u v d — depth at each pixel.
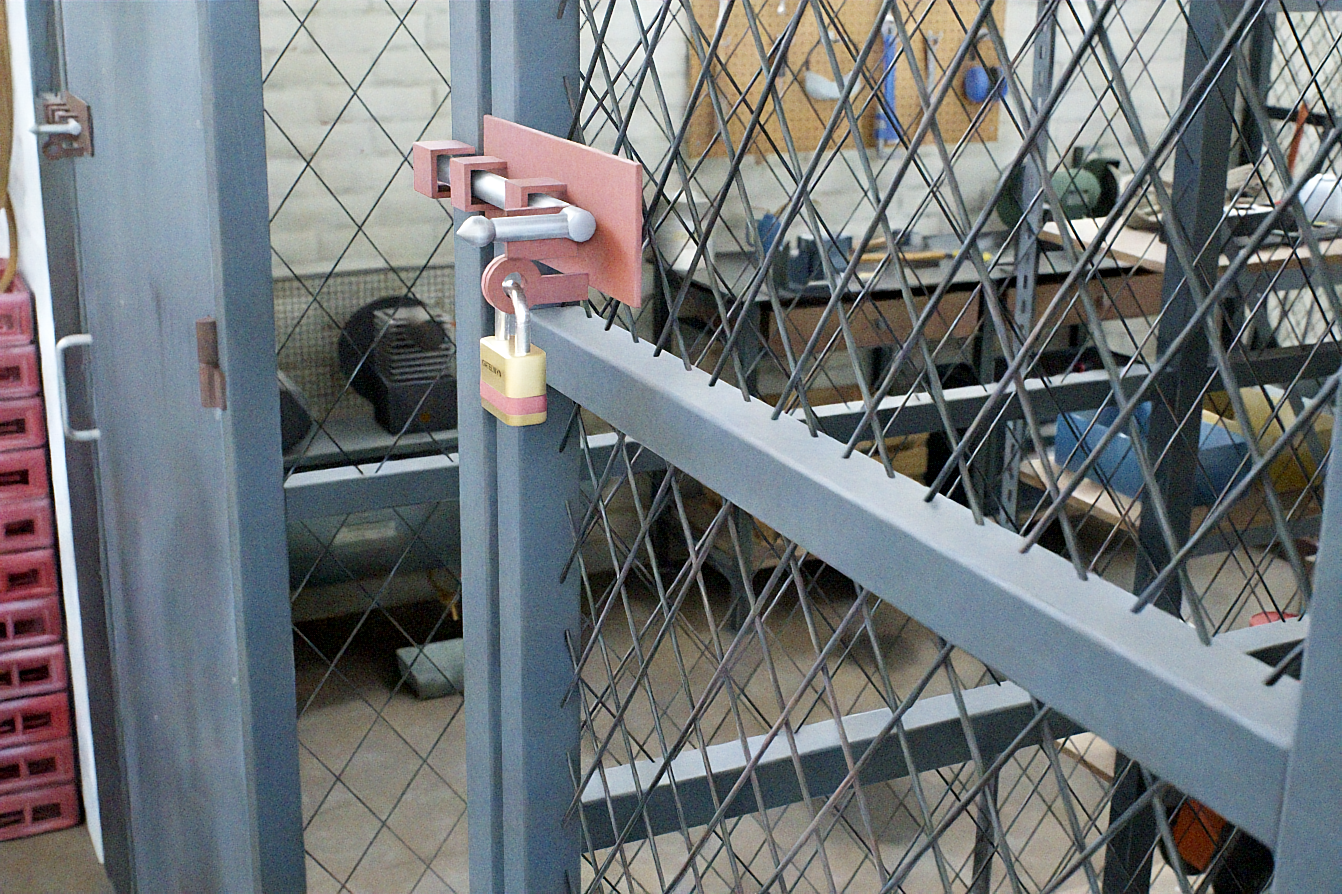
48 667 3.403
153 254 2.052
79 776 3.592
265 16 4.073
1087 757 2.670
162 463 2.170
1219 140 2.224
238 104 1.666
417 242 4.386
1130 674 0.559
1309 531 2.593
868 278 4.236
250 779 1.889
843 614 4.627
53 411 3.145
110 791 3.090
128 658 2.691
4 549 3.295
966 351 5.256
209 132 1.682
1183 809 2.993
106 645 2.881
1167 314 2.309
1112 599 0.601
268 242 1.716
